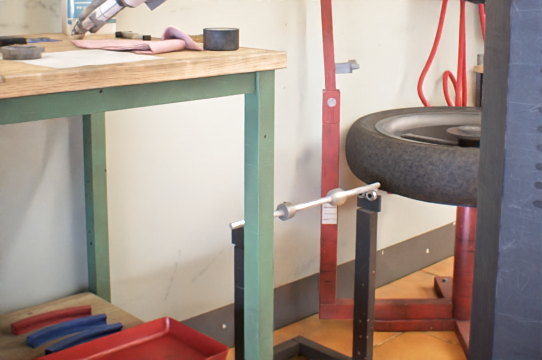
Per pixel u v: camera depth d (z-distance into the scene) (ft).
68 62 3.180
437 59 7.606
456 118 6.914
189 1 5.484
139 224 5.344
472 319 1.754
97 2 4.172
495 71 1.617
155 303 5.491
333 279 6.298
